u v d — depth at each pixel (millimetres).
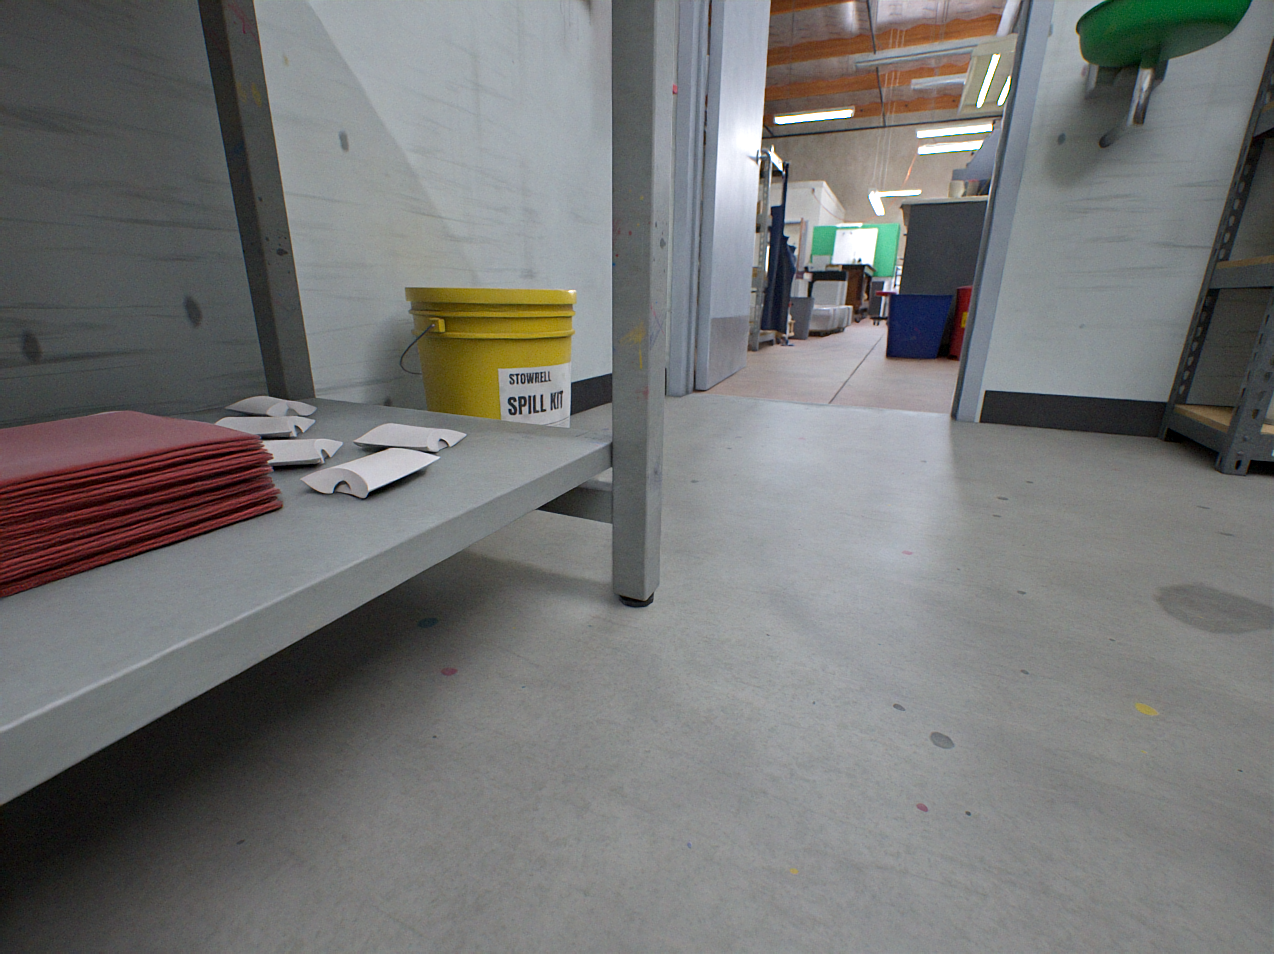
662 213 566
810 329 5732
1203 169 1421
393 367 1128
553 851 380
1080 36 1283
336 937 328
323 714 500
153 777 433
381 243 1065
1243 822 410
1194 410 1458
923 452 1405
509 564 785
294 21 871
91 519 325
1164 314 1524
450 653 588
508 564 785
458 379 983
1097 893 359
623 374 603
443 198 1187
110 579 316
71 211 671
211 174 797
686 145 1890
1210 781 445
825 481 1167
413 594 703
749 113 2429
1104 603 708
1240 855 385
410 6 1053
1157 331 1539
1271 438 1217
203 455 370
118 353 729
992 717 510
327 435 642
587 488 667
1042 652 606
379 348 1092
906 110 16213
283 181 888
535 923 337
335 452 574
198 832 390
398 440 567
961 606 696
